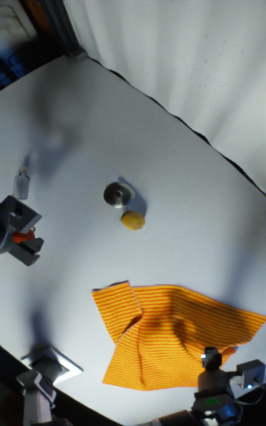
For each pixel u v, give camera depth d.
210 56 0.352
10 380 1.444
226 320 0.633
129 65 0.577
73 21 0.520
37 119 0.688
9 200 0.417
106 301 0.642
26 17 0.987
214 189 0.668
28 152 0.682
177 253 0.659
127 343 0.624
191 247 0.659
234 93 0.408
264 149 0.505
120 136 0.681
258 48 0.264
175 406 0.624
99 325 0.648
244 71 0.334
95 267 0.659
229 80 0.386
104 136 0.681
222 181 0.669
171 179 0.671
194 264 0.656
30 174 0.677
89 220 0.667
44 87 0.696
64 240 0.664
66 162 0.678
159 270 0.656
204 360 0.439
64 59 0.704
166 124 0.681
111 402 0.628
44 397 0.440
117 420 0.620
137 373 0.616
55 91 0.694
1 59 1.237
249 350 0.636
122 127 0.682
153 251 0.660
